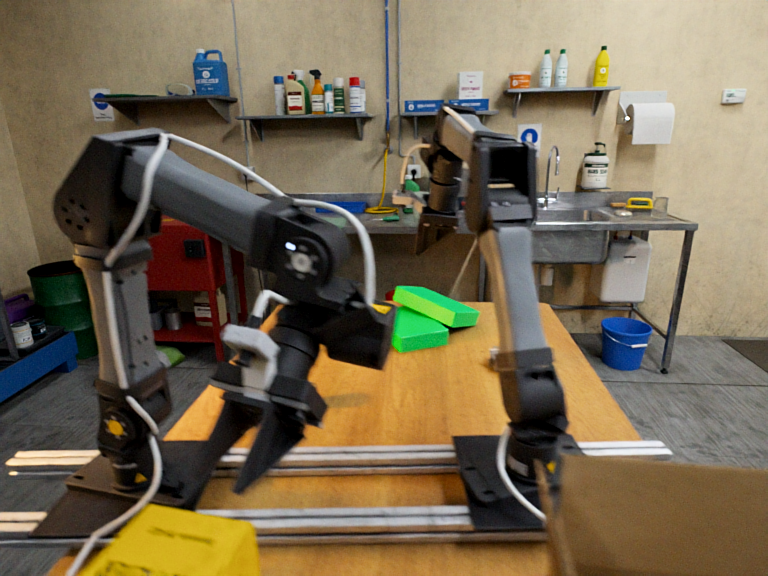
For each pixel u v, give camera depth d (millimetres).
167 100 2998
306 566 572
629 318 3024
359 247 3402
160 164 485
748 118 2916
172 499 617
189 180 482
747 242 3136
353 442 800
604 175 2956
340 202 3274
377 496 681
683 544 384
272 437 449
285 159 3264
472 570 563
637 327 2995
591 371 1020
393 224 2681
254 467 424
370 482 708
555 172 2844
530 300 648
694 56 2844
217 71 2949
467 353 1113
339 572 564
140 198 496
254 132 3229
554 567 360
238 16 3020
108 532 580
